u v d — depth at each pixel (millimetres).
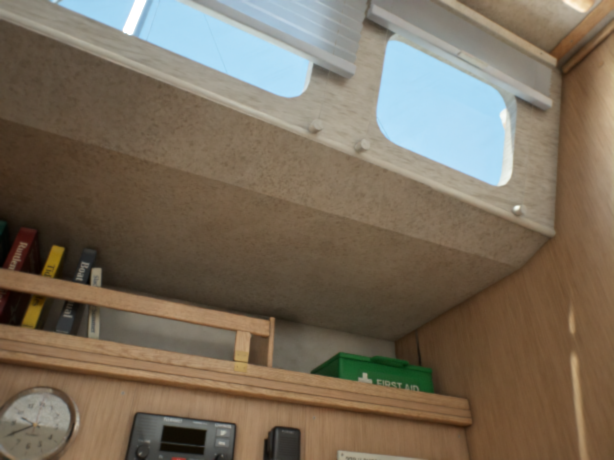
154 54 696
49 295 829
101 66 671
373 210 892
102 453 758
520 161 972
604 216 880
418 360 1295
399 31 869
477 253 995
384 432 983
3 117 707
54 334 796
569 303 902
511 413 963
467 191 901
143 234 965
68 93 692
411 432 1009
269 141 775
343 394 958
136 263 1067
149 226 940
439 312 1244
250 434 869
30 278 830
